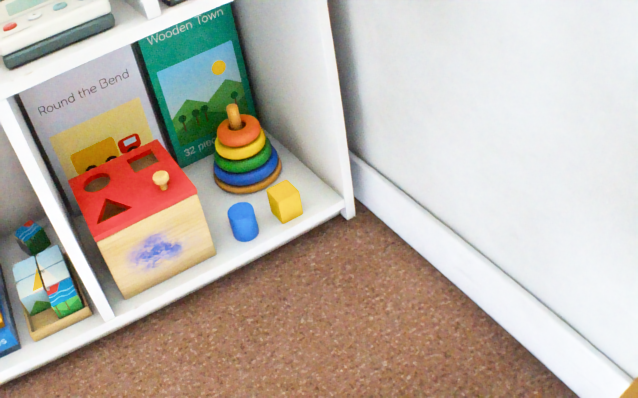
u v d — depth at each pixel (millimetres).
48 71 632
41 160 865
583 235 515
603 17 404
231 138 937
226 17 976
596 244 502
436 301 756
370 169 880
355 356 725
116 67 942
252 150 943
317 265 868
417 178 775
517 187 587
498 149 593
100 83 943
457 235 731
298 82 879
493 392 627
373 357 716
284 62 894
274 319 809
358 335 750
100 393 776
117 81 953
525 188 575
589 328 549
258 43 956
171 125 1024
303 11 767
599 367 534
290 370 735
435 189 744
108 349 837
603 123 445
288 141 1020
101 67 932
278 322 803
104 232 780
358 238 889
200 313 851
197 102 1025
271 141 1069
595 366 540
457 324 718
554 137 508
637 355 489
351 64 815
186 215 821
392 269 822
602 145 455
